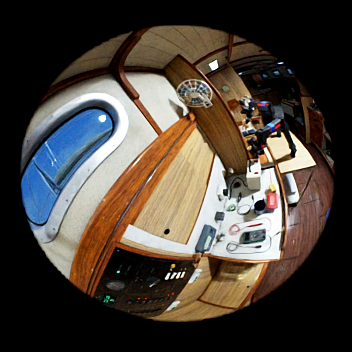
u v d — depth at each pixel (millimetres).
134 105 244
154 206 287
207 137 665
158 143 298
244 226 462
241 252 342
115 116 204
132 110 240
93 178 162
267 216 391
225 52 227
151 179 281
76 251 71
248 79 1673
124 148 229
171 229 311
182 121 422
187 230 364
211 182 565
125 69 164
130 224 216
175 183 367
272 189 436
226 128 549
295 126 996
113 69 125
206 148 641
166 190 332
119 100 198
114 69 126
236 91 958
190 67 295
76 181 125
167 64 299
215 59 376
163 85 356
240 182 728
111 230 155
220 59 382
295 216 487
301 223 342
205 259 412
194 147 530
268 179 544
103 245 127
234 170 697
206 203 488
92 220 132
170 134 345
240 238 419
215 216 538
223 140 628
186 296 217
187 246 337
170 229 308
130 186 215
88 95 113
